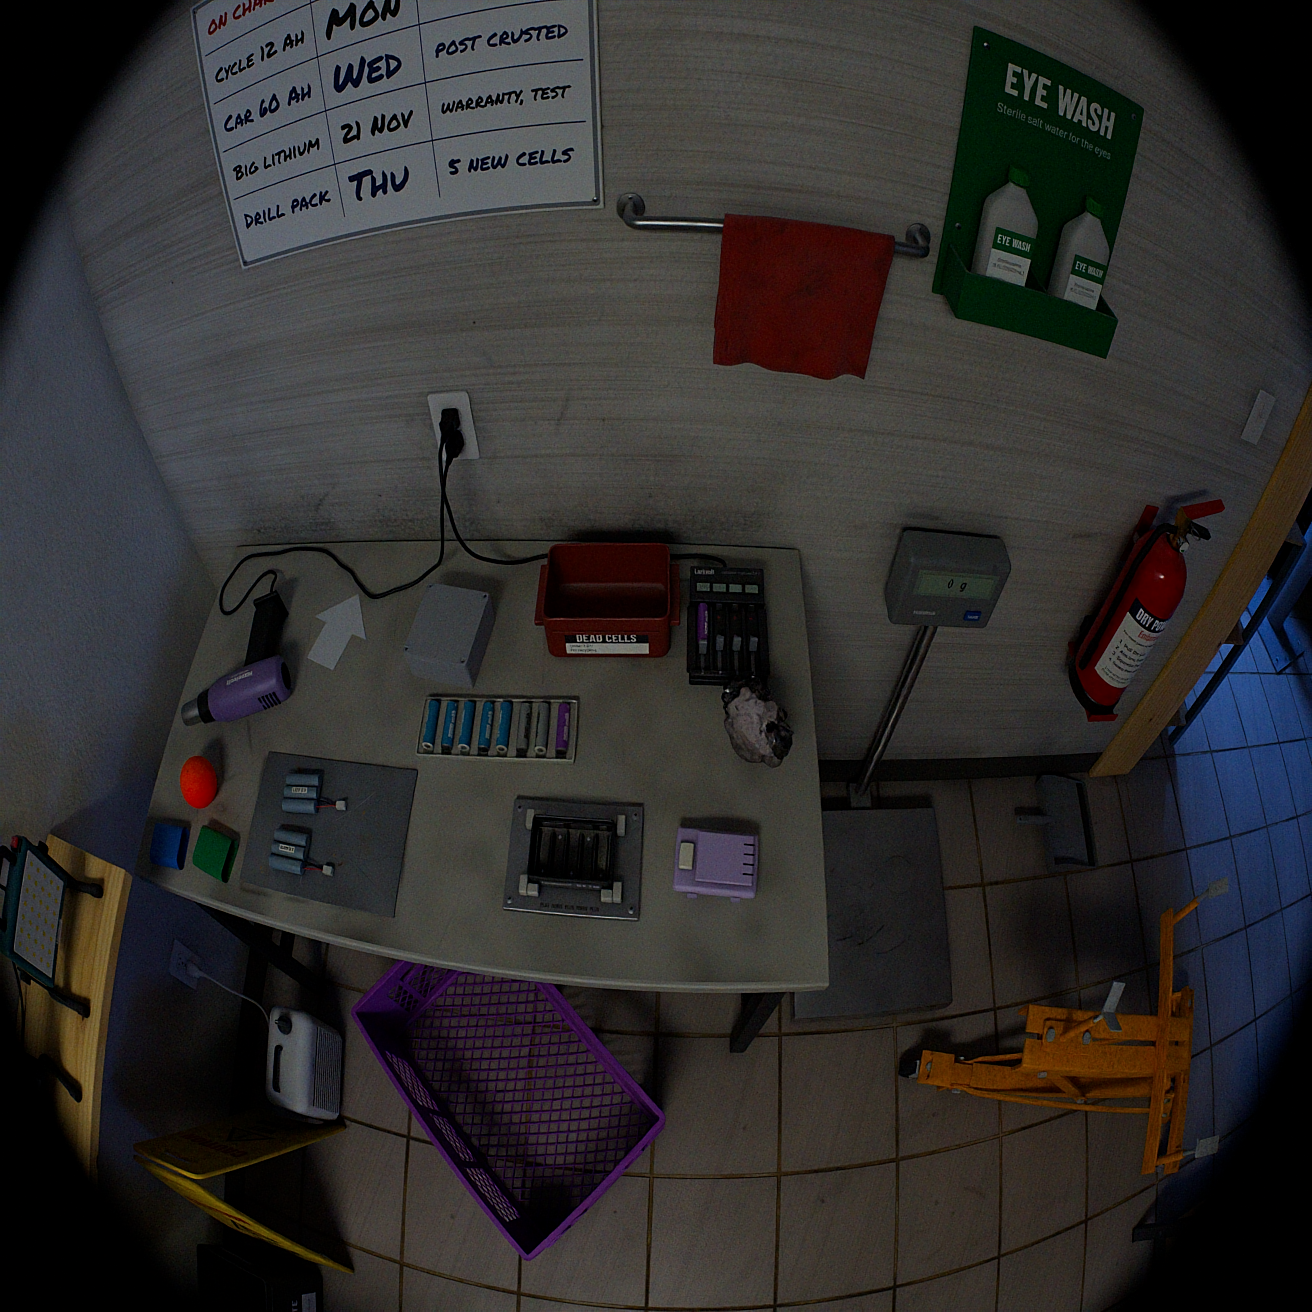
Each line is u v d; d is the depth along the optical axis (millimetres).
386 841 927
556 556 1116
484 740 994
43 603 750
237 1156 891
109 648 956
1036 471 1043
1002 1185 1207
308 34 571
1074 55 535
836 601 1315
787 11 592
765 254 782
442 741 993
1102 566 1184
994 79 594
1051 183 675
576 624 1034
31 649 718
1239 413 847
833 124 693
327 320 902
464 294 888
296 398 1001
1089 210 654
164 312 839
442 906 884
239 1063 1289
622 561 1127
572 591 1156
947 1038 1437
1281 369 742
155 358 902
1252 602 2142
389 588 1172
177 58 530
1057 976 1482
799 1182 1283
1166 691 1454
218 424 1025
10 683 658
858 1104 1373
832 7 580
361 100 657
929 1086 1378
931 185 730
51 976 556
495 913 882
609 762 1002
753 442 1063
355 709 1044
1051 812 1731
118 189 648
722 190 775
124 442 960
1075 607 1279
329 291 866
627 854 919
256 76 594
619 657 1095
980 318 776
